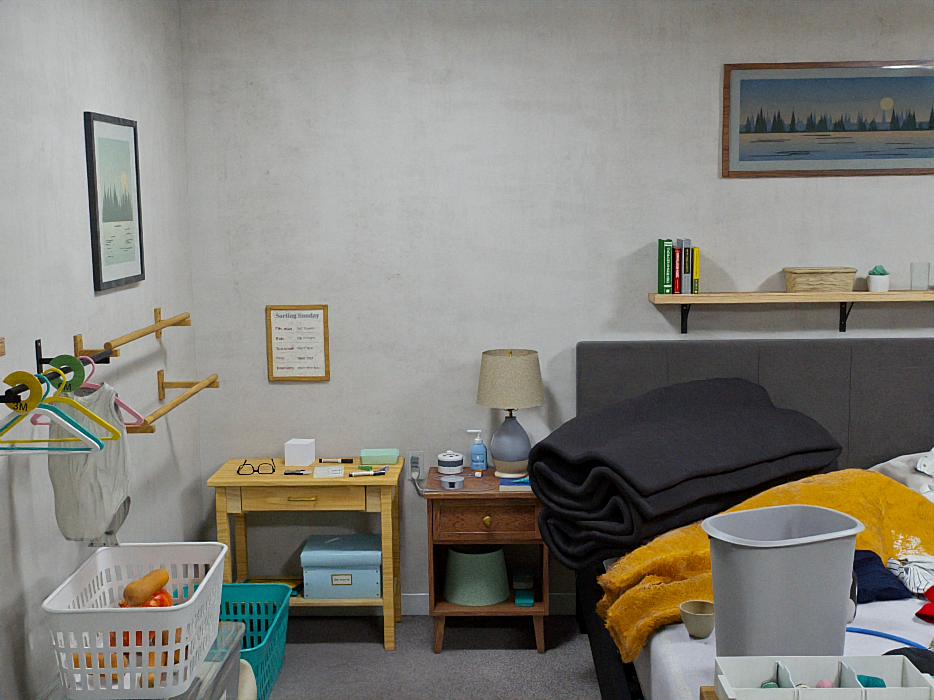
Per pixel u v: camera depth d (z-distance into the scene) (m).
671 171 4.200
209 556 2.878
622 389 4.211
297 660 4.036
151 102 3.815
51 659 2.914
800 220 4.212
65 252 3.035
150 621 2.432
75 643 2.611
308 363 4.327
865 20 4.108
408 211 4.246
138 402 3.640
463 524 4.004
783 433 3.782
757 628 2.326
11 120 2.705
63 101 3.033
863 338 4.209
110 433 2.691
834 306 4.253
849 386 4.187
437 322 4.300
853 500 3.236
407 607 4.446
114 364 3.415
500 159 4.210
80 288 3.142
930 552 3.238
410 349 4.317
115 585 2.868
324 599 4.131
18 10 2.753
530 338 4.299
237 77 4.195
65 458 2.681
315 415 4.362
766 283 4.248
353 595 4.132
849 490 3.283
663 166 4.198
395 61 4.172
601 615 3.172
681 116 4.172
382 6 4.146
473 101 4.184
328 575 4.122
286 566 4.448
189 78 4.200
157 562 2.878
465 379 4.328
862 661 2.088
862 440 4.213
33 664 2.801
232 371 4.347
